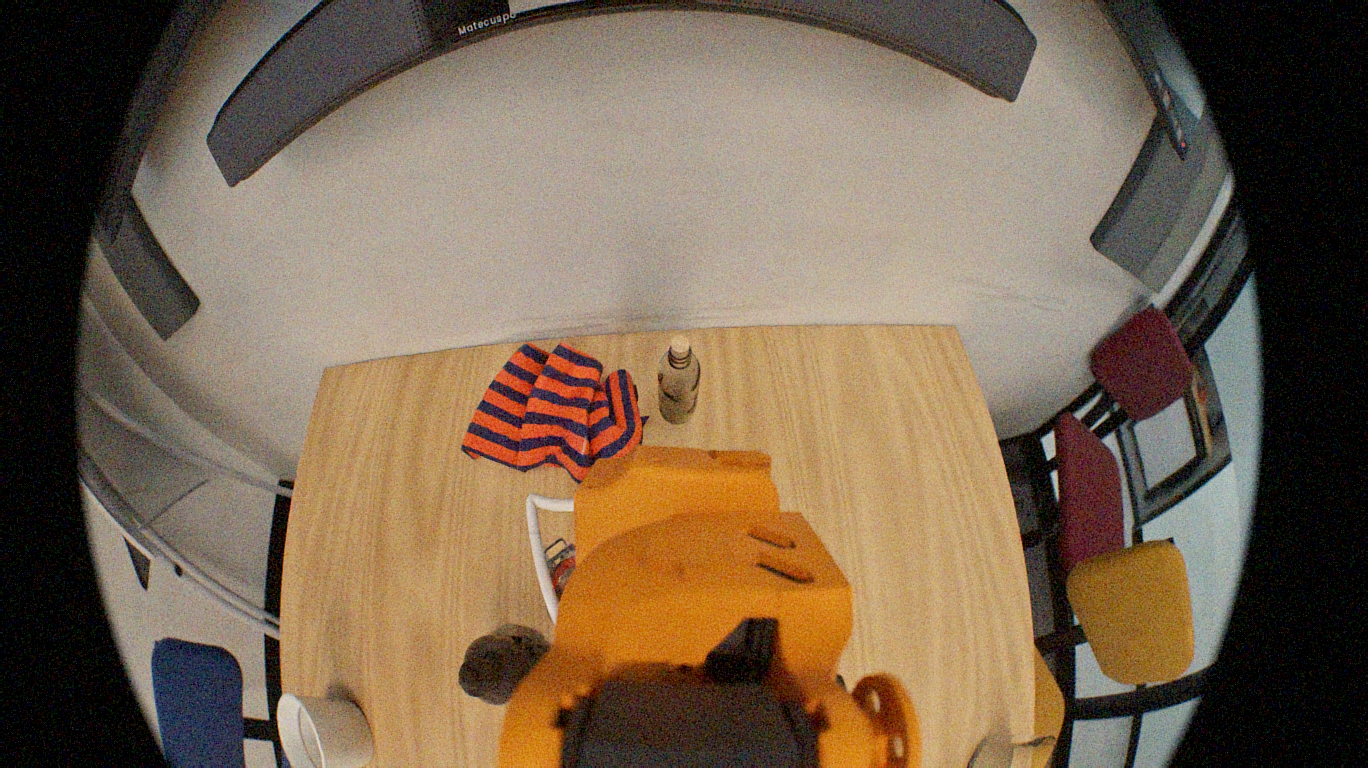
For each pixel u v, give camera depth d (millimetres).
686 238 316
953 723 219
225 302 237
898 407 377
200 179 103
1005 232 286
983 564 291
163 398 311
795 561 75
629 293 369
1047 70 124
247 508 713
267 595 719
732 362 401
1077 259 292
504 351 407
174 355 247
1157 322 258
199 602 339
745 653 69
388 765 196
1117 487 469
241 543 644
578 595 70
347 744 165
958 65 110
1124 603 192
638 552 79
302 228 220
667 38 177
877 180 261
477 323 381
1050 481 939
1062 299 370
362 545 300
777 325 427
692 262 341
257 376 383
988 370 559
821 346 411
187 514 382
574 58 182
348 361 401
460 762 216
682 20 167
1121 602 200
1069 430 565
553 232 297
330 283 285
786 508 332
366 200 226
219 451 596
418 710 233
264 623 380
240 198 155
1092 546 420
